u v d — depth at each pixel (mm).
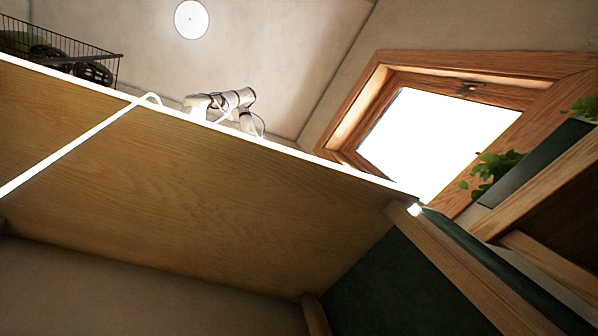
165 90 2025
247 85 1983
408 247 465
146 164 443
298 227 510
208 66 1918
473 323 344
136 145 424
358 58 1667
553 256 373
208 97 734
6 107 396
